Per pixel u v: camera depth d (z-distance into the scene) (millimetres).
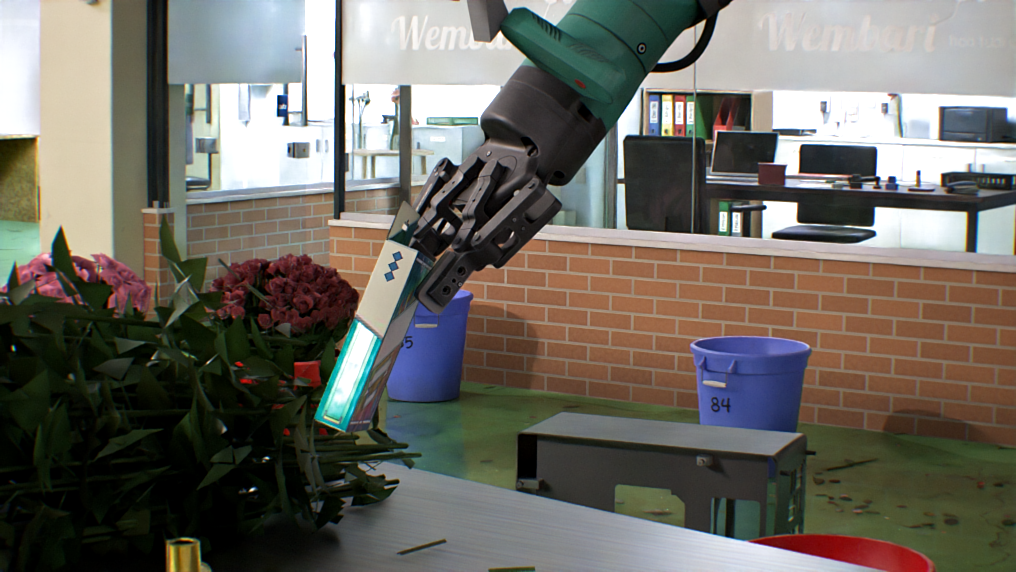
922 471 5334
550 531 1397
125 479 1276
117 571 1260
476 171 1141
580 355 6600
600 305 6532
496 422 6092
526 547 1348
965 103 11204
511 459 5498
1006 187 7660
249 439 1442
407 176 9764
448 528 1403
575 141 1123
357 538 1368
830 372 6042
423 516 1441
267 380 1410
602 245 6504
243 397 1421
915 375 5868
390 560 1306
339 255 7197
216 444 1313
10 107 14715
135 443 1263
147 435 1346
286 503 1338
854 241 8555
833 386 6040
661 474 3257
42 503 1253
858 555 3057
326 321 4908
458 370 6513
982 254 5735
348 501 1489
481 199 1107
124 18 7605
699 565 1298
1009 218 10663
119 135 7636
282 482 1323
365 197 9548
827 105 11697
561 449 3337
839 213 9010
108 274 5043
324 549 1334
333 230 7203
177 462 1299
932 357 5828
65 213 7803
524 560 1311
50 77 7784
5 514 1250
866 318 5950
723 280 6241
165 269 7810
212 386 1422
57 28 7733
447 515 1445
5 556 1193
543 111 1114
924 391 5855
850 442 5775
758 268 6160
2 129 14657
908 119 11434
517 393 6659
